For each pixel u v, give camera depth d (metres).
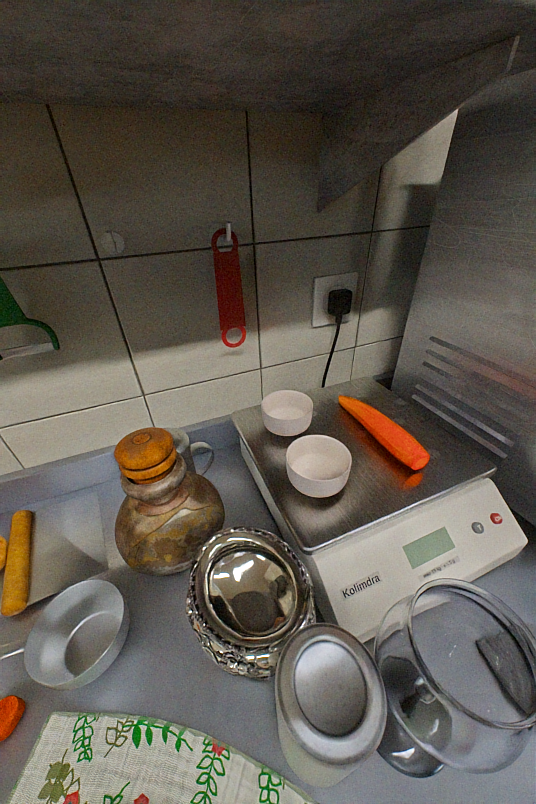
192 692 0.296
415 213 0.499
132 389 0.476
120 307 0.408
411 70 0.245
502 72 0.205
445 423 0.488
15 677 0.310
